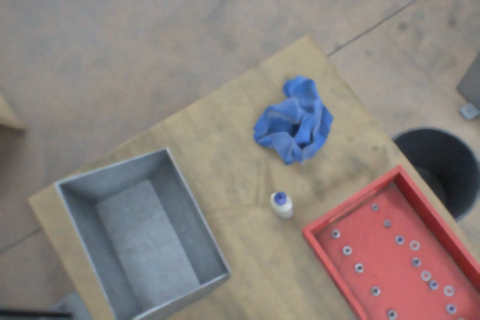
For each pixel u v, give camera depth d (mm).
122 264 837
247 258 840
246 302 820
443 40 1858
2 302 1615
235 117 912
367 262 823
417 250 828
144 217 859
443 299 806
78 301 1606
